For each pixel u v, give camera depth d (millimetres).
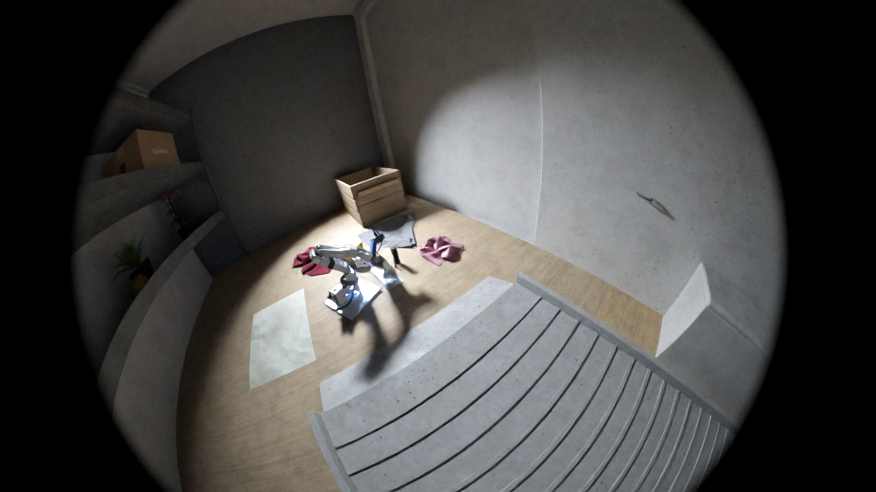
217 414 273
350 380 431
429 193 1432
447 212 1196
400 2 545
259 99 829
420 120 1092
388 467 238
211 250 1022
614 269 516
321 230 1309
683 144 166
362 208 1141
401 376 417
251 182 1087
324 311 677
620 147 344
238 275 1013
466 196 1121
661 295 359
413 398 369
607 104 306
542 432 251
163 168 310
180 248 438
